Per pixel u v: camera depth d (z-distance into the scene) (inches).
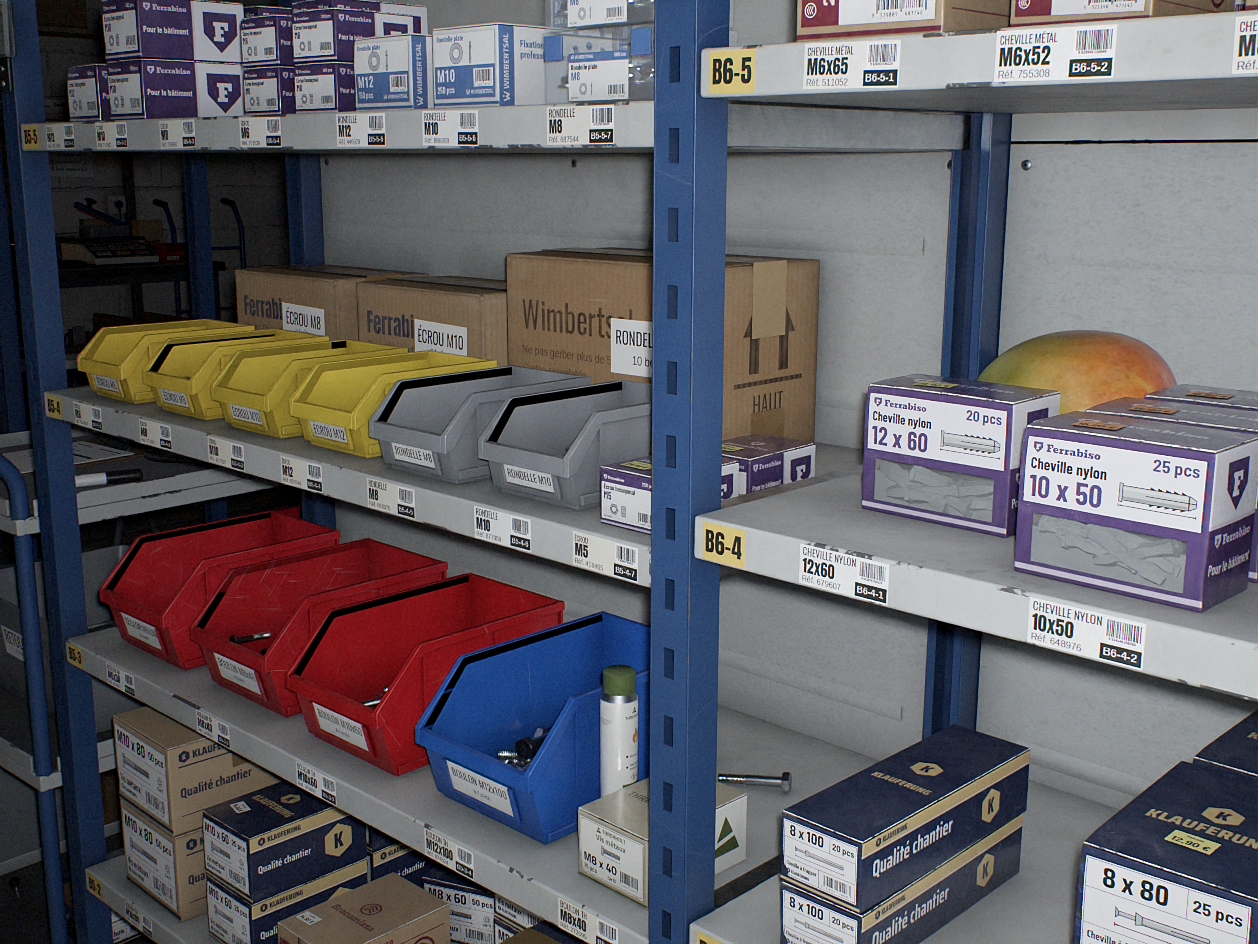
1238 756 35.98
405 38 43.79
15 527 70.44
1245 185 40.89
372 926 58.10
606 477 40.47
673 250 36.05
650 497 39.35
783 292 49.94
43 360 63.89
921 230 48.59
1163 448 29.16
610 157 58.31
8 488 70.23
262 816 61.07
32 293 63.08
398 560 63.87
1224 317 41.88
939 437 35.72
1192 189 41.96
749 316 48.76
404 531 72.43
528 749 49.40
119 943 83.35
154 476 79.73
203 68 56.50
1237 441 29.35
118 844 95.87
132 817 66.15
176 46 55.58
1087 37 27.74
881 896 36.75
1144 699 45.50
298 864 61.13
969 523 35.54
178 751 62.69
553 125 38.50
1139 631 28.86
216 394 54.79
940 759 40.63
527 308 53.87
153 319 257.04
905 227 49.02
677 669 38.26
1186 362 42.88
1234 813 32.77
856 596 33.75
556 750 46.04
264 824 60.37
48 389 64.26
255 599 61.54
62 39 247.65
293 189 73.37
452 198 65.75
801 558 34.75
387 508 46.67
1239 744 36.72
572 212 60.36
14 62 61.02
